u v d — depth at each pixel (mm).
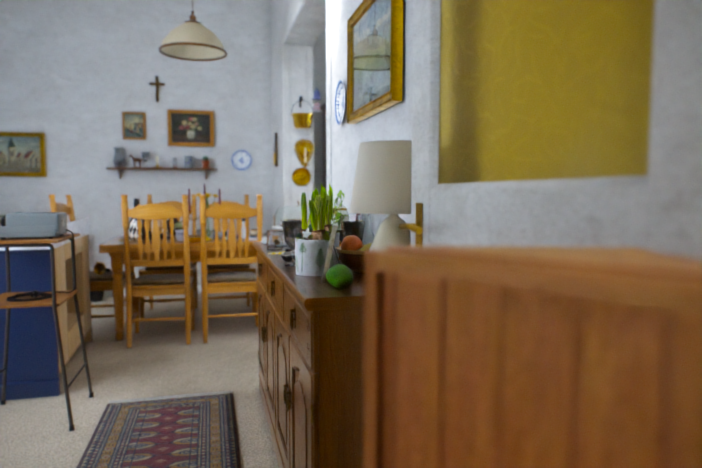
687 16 654
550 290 490
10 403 2978
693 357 414
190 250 4264
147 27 5965
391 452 667
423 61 1386
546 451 510
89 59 5851
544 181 943
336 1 3070
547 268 493
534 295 513
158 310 5363
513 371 533
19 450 2432
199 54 4825
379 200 1501
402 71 2018
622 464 458
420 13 1397
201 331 4543
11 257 2991
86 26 5821
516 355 530
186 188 6185
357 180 1566
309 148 5327
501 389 546
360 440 1522
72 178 5896
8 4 5633
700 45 638
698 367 412
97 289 4311
